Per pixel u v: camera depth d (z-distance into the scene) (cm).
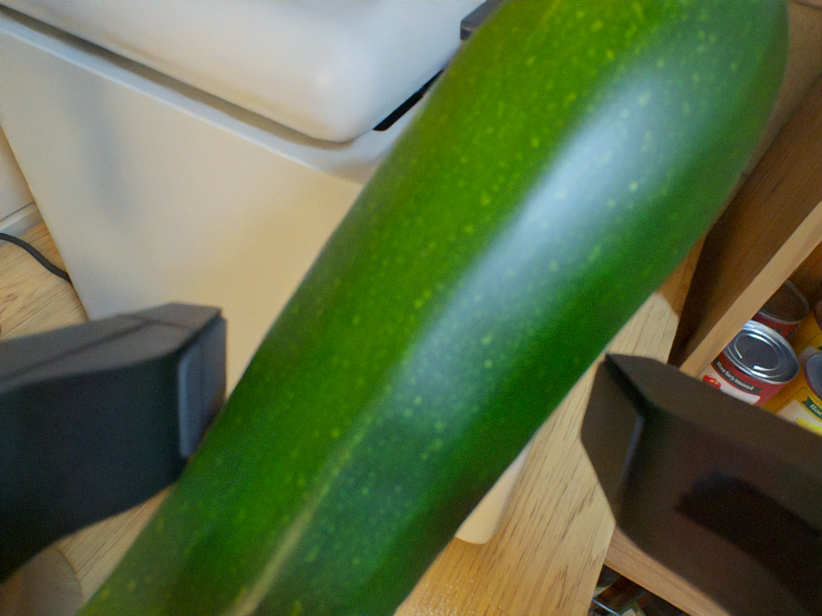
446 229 7.5
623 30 7.6
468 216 7.5
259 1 19.1
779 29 8.3
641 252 7.9
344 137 20.2
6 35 24.2
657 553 7.9
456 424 7.5
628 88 7.4
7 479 6.2
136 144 24.8
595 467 9.2
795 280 73.9
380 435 7.3
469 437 7.6
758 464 6.8
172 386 7.7
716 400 8.1
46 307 45.9
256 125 22.0
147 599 7.4
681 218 8.1
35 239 50.5
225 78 20.0
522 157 7.5
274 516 7.3
